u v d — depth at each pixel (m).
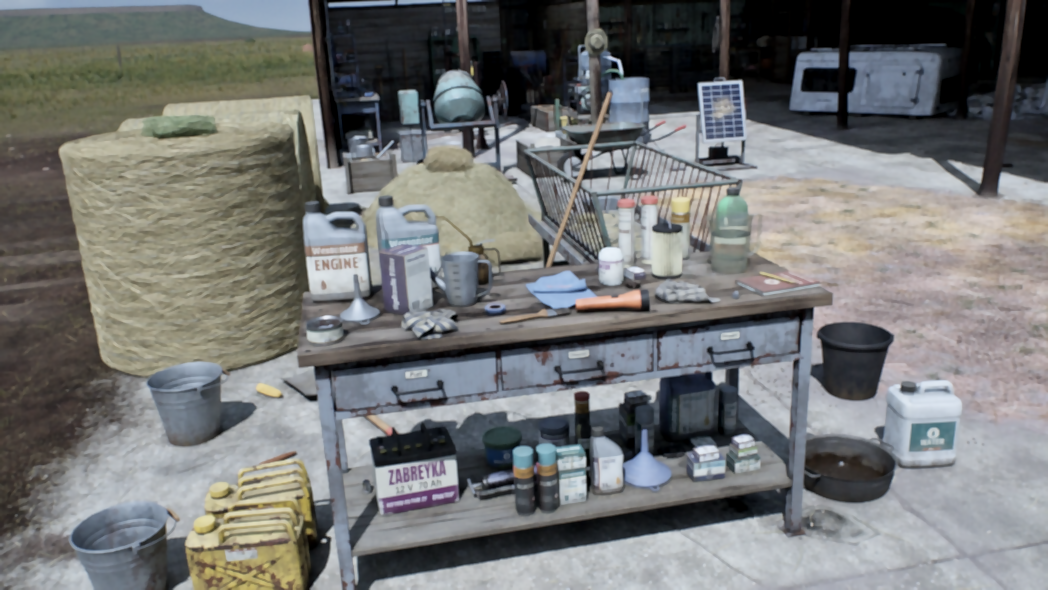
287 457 3.545
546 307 2.589
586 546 2.865
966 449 3.369
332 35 12.966
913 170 9.070
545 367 2.508
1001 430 3.505
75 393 4.312
